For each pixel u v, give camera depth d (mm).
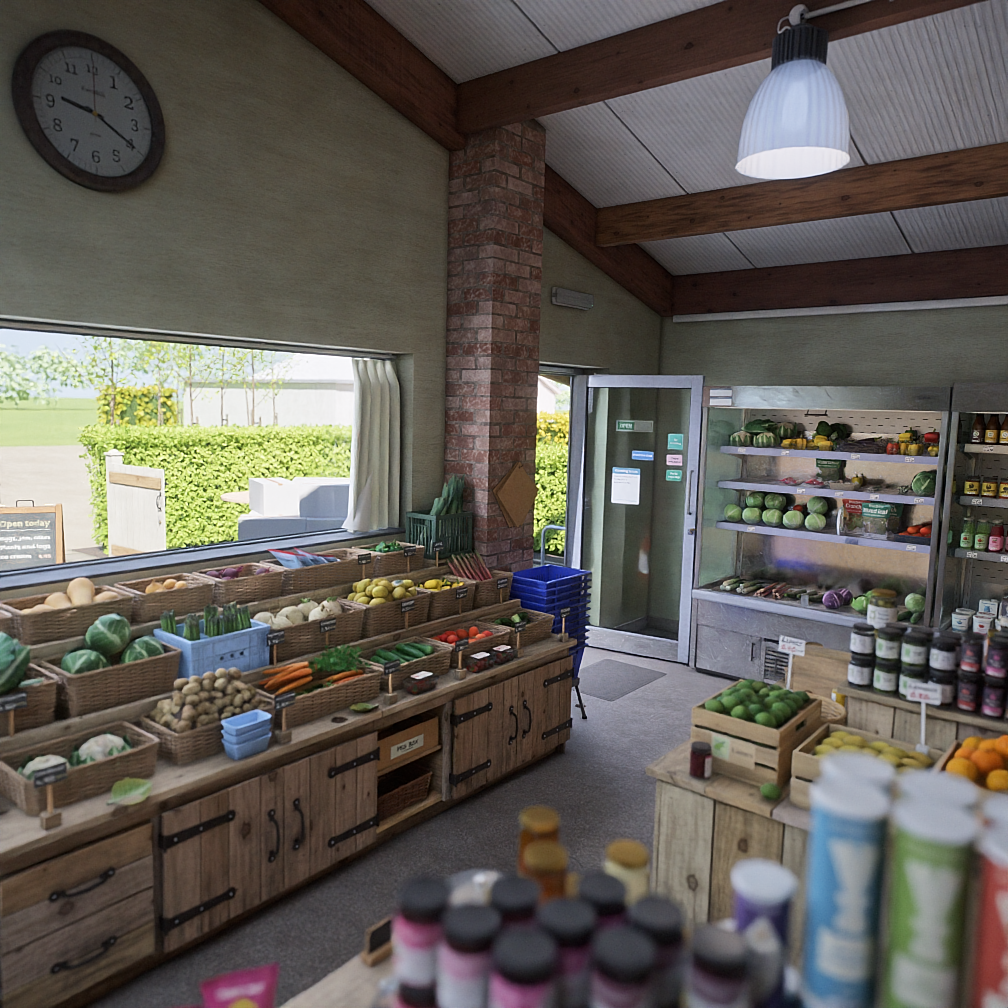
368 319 4248
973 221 4844
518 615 4276
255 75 3627
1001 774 2209
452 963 929
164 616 3112
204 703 2784
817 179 4632
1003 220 4776
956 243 5135
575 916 962
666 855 2772
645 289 6140
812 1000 949
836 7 3172
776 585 5972
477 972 926
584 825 3612
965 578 5190
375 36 3967
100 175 3132
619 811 3744
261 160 3686
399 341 4430
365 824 3214
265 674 3214
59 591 3186
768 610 5346
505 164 4454
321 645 3503
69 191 3081
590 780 4045
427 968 979
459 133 4467
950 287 5243
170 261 3404
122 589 3250
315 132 3894
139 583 3393
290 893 3069
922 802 924
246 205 3649
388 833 3444
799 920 2497
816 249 5553
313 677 3371
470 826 3578
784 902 969
